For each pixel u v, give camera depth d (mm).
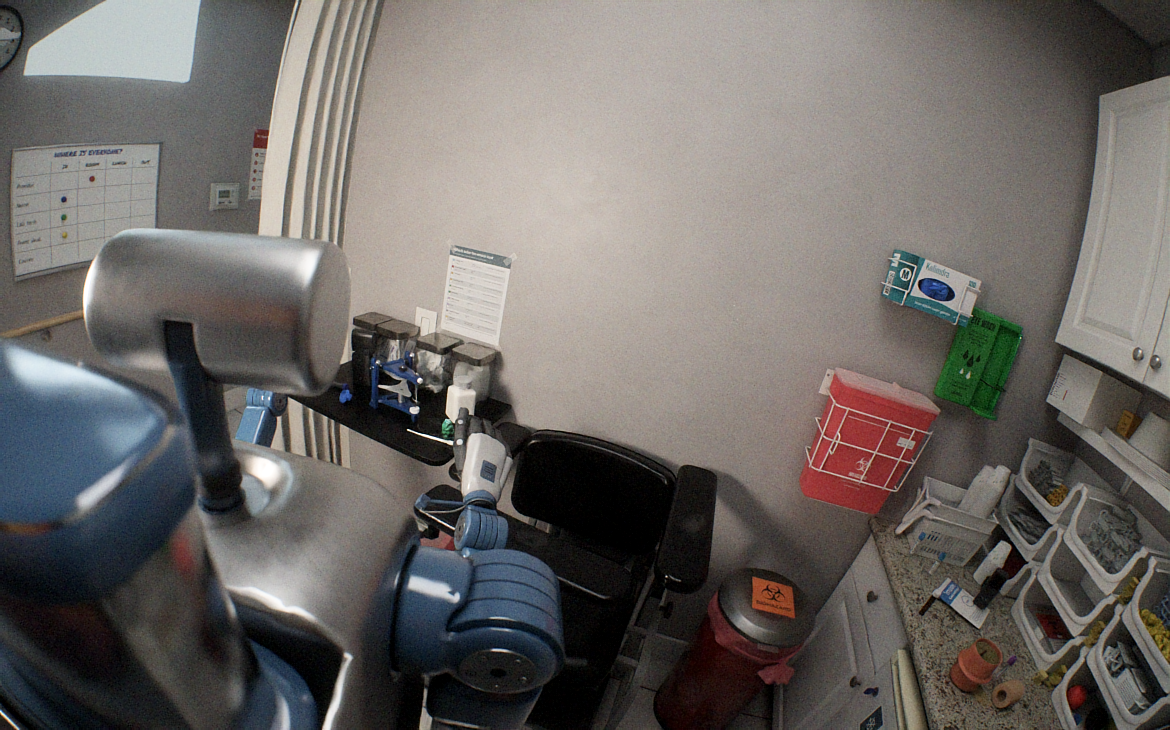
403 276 1443
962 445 1018
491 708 355
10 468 64
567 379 1354
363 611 258
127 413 112
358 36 1213
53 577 59
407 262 1423
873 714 680
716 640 1091
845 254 1016
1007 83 718
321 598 238
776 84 951
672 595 1457
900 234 953
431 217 1351
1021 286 857
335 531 291
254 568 229
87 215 1254
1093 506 620
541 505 1285
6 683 71
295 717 173
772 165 1016
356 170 1395
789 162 1000
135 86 1244
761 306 1122
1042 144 726
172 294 223
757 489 1257
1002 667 578
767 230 1066
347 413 1177
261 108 2014
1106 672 339
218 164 1899
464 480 841
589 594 777
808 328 1097
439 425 1232
